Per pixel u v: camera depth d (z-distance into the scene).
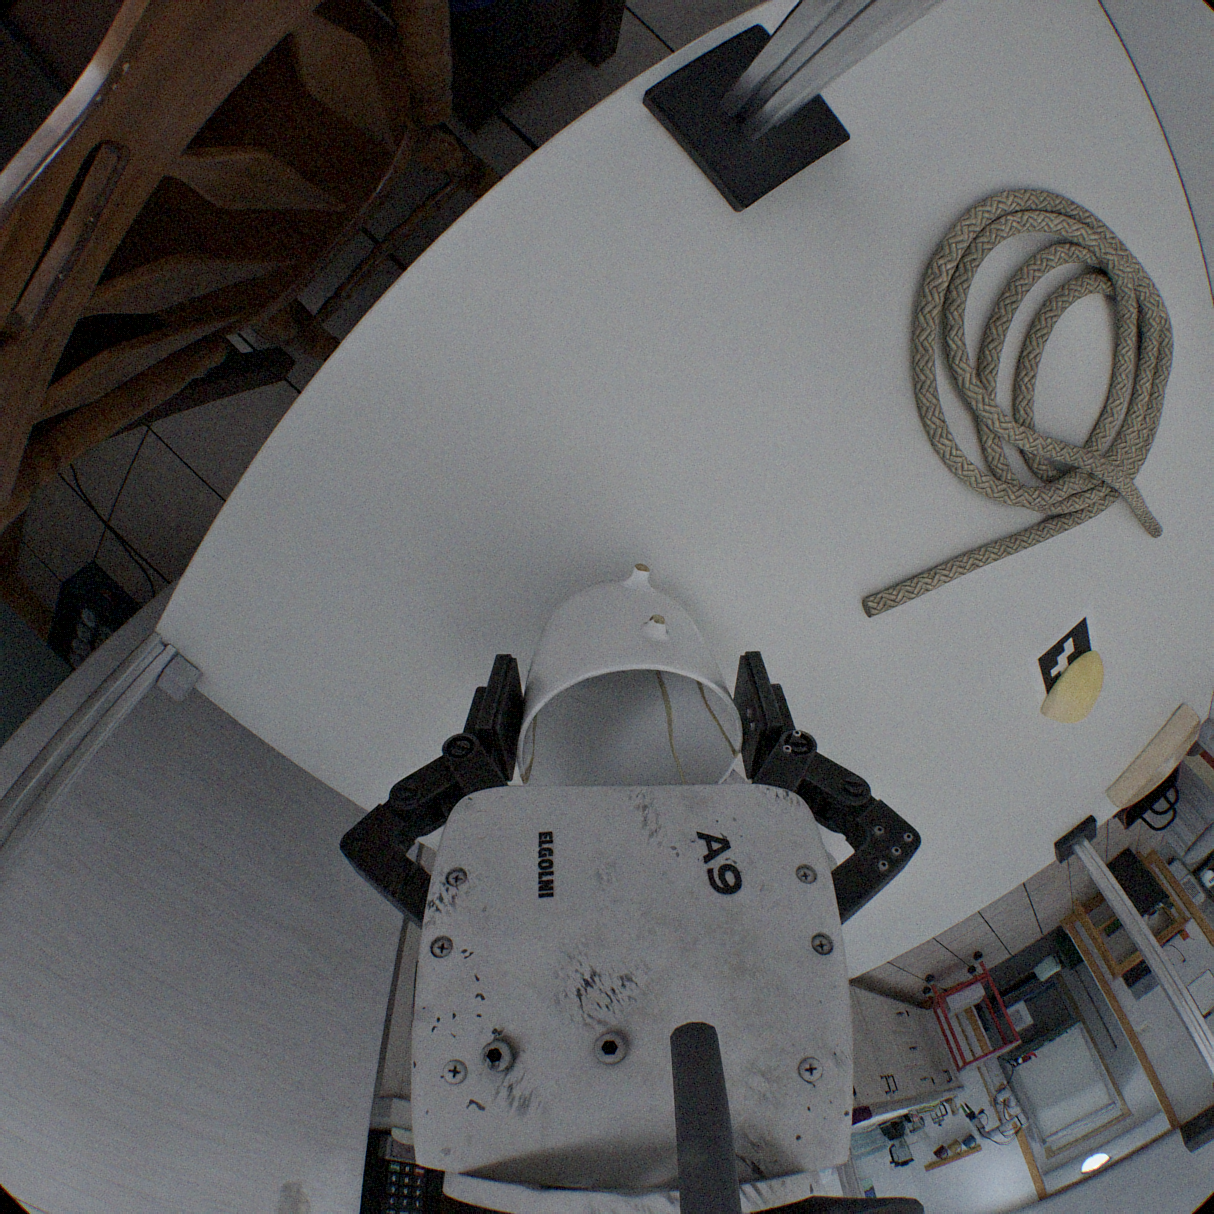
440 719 0.288
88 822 0.465
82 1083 0.249
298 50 0.151
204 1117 0.333
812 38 0.086
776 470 0.230
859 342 0.202
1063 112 0.137
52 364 0.174
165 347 0.324
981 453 0.230
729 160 0.155
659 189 0.169
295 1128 0.408
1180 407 0.215
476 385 0.204
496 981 0.090
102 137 0.094
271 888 0.640
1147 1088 2.224
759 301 0.193
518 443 0.217
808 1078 0.071
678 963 0.092
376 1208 0.530
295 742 0.292
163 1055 0.352
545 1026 0.081
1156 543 0.266
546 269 0.183
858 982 2.688
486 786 0.145
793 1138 0.061
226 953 0.515
